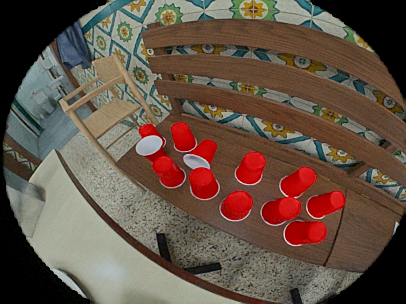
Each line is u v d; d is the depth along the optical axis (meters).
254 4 0.164
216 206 0.416
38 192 0.155
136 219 0.798
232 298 0.082
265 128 0.527
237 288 0.507
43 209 0.137
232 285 0.523
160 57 0.388
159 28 0.282
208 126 0.632
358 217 0.315
